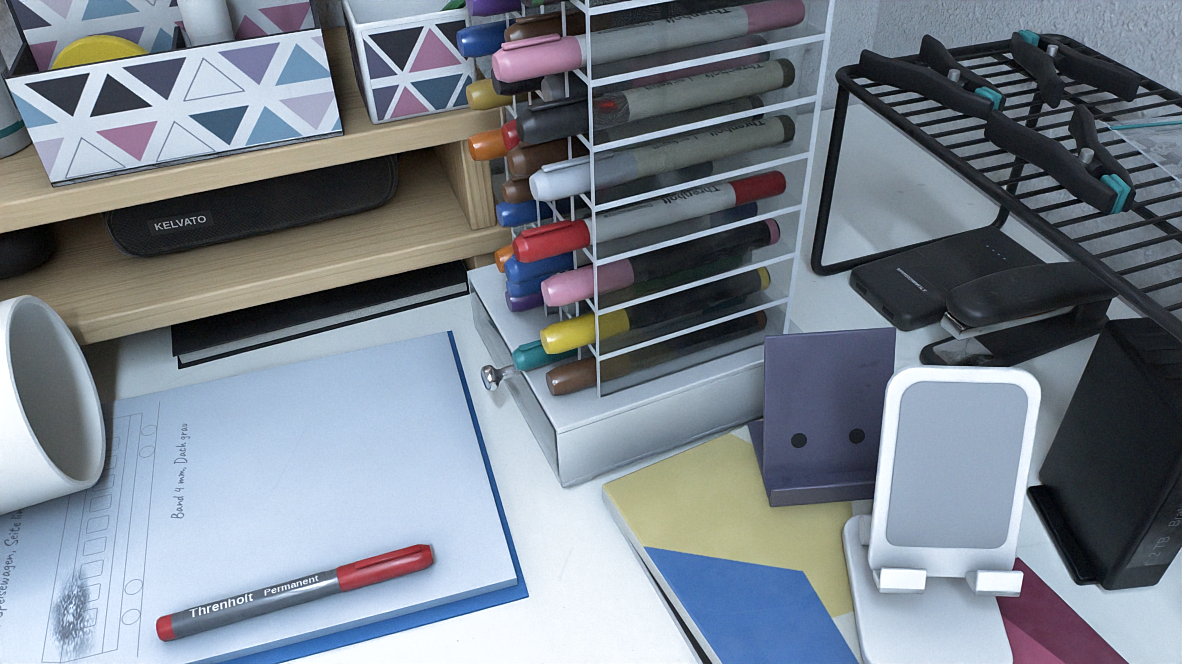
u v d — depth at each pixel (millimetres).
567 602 459
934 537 393
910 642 400
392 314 645
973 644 398
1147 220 427
